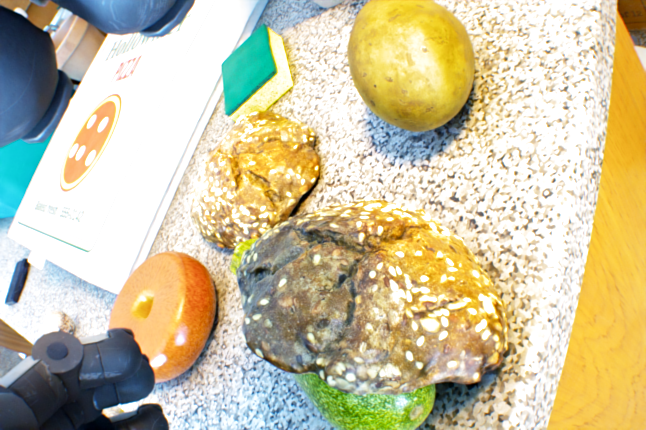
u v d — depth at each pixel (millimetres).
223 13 536
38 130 96
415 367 219
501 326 233
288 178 384
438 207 313
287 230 253
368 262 229
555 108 286
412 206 326
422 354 221
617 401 390
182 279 385
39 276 707
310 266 230
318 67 454
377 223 241
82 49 807
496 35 336
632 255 393
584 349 330
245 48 504
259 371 354
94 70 771
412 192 331
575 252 263
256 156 395
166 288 393
